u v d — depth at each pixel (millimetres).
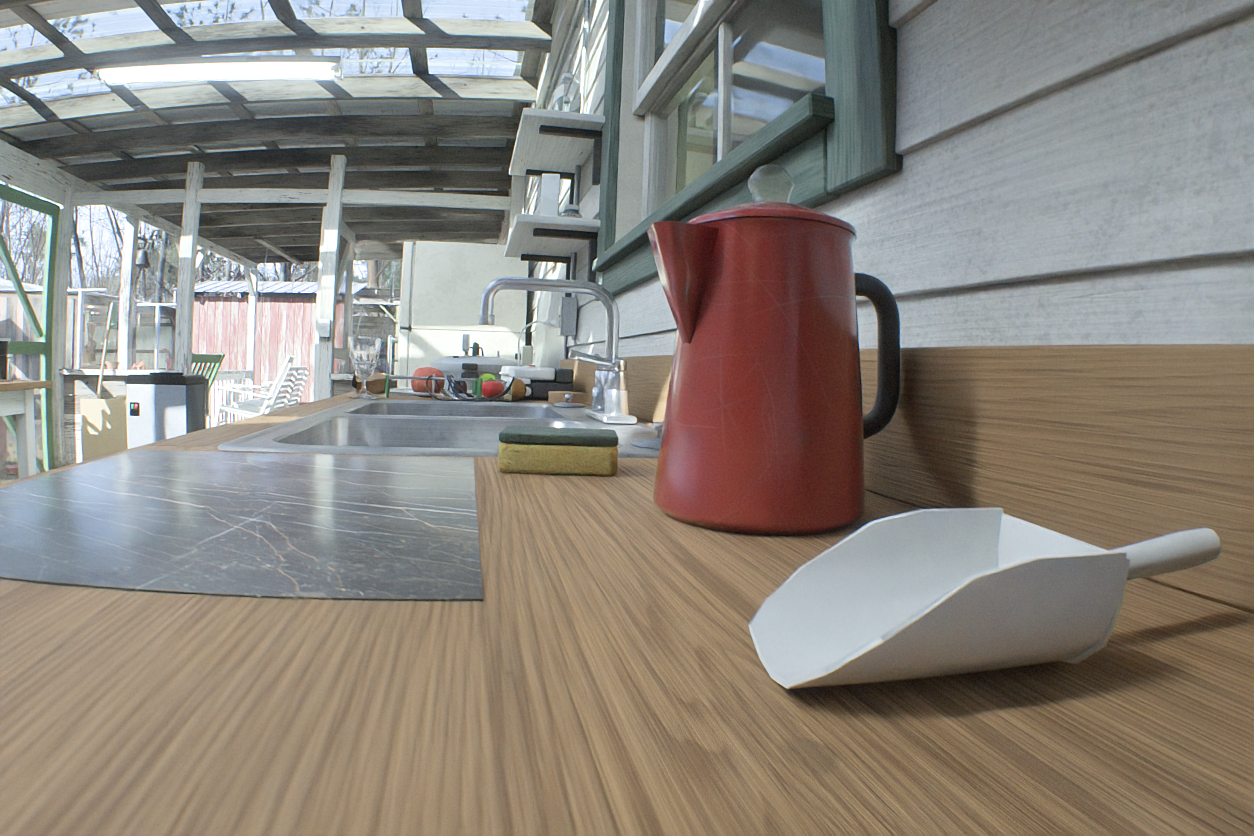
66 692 121
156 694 130
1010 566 142
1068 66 294
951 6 391
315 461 498
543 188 1565
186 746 113
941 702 151
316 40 2412
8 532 227
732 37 1023
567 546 301
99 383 3536
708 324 347
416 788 113
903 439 428
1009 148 354
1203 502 212
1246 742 109
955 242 406
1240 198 208
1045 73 312
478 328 3270
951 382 380
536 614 213
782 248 331
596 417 1001
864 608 195
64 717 111
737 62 2792
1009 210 356
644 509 390
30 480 332
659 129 1474
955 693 155
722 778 122
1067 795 105
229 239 6631
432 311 3207
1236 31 198
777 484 326
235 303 9216
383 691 151
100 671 135
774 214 328
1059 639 148
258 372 9391
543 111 1510
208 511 310
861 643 182
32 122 2573
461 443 970
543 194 1566
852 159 506
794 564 281
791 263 330
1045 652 151
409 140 4184
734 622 212
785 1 2217
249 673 150
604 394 1018
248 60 2383
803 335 329
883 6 455
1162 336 257
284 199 3867
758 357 331
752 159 657
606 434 516
